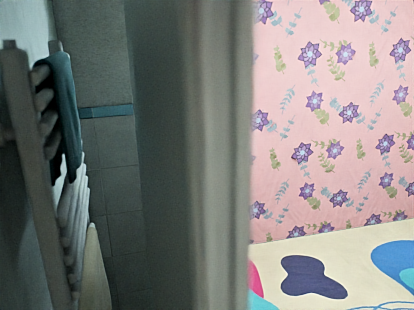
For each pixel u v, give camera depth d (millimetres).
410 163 1348
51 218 569
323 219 1339
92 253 950
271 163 1204
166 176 303
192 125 177
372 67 1173
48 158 550
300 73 1120
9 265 559
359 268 1155
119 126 1621
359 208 1363
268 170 1211
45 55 1107
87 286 822
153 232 624
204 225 198
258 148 1173
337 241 1302
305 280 1107
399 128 1281
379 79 1194
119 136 1637
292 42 1080
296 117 1168
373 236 1327
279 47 1075
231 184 199
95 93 1554
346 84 1171
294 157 1218
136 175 1721
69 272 630
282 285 1088
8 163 614
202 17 161
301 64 1110
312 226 1338
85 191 960
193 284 213
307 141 1209
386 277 1111
